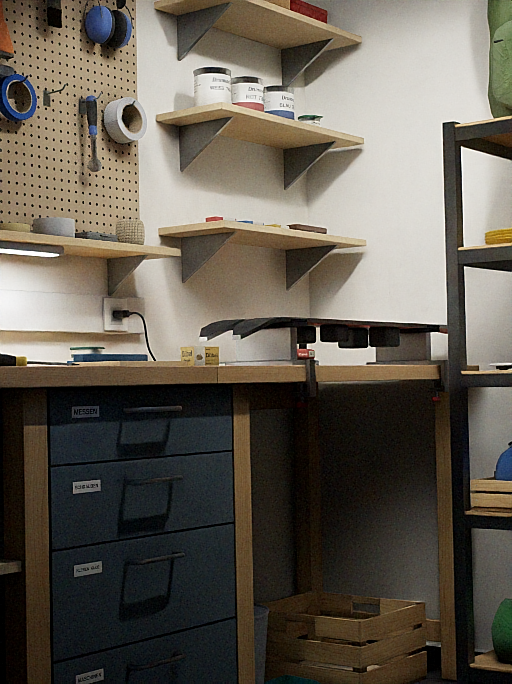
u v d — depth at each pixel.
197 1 3.510
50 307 3.187
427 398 3.844
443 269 3.817
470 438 3.752
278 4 3.674
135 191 3.444
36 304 3.151
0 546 2.478
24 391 2.358
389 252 3.935
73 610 2.435
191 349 2.831
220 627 2.779
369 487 3.967
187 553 2.702
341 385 4.037
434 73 3.846
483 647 3.715
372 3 3.987
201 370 2.715
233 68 3.851
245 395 2.880
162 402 2.658
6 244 2.912
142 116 3.392
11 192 3.095
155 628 2.615
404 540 3.886
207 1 3.512
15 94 3.117
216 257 3.752
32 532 2.361
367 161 3.990
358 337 3.468
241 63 3.883
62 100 3.242
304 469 3.949
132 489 2.577
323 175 4.093
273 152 3.995
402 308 3.903
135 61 3.464
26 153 3.138
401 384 3.901
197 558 2.727
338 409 4.043
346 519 4.018
